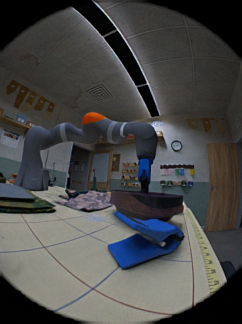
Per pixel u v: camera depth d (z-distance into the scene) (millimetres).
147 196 233
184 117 2574
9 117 1328
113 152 3515
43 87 1935
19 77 1381
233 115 1505
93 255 128
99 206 464
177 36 722
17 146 1698
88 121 666
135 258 113
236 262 383
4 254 52
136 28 762
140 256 116
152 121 3047
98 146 3904
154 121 3014
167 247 138
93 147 3888
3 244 67
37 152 601
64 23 576
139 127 516
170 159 2593
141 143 532
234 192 1469
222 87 1254
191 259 102
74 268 89
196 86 1569
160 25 625
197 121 2363
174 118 2723
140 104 2585
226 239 1023
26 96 1703
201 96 1772
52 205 299
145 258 113
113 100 2546
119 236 208
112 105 2749
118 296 54
